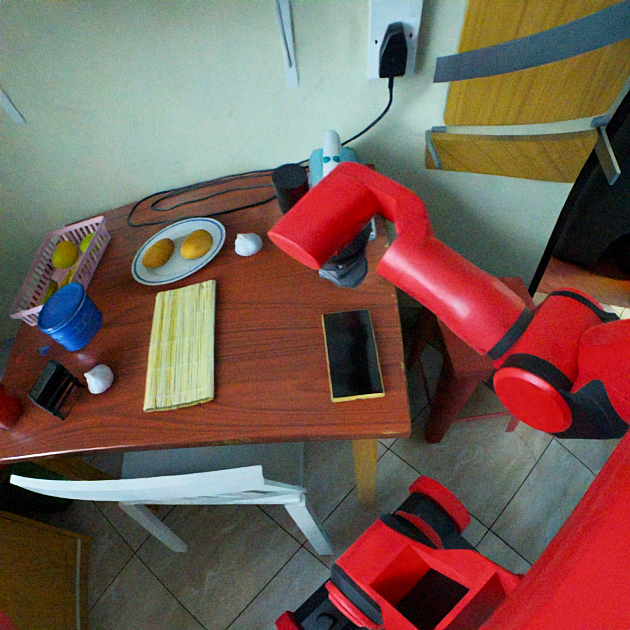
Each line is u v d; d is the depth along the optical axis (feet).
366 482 3.301
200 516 4.450
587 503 0.520
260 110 2.030
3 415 1.999
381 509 4.312
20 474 3.711
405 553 2.016
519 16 1.615
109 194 2.540
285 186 1.059
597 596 0.261
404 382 1.965
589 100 1.881
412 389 4.610
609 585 0.259
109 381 2.039
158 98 1.931
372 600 2.114
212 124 2.097
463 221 3.116
